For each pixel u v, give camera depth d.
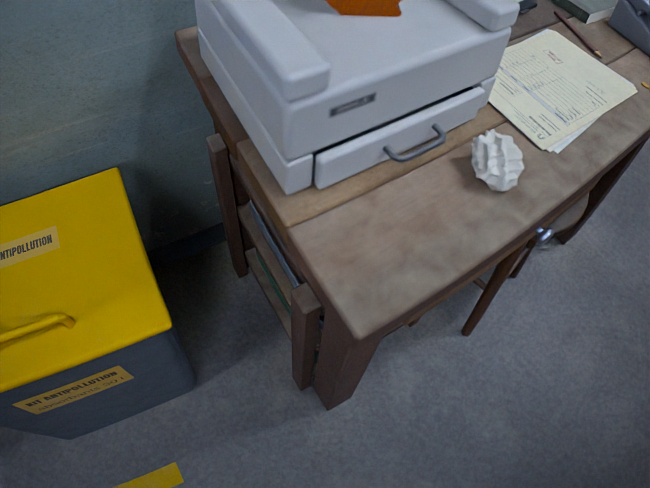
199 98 0.912
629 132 0.639
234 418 0.895
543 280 1.206
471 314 1.034
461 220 0.510
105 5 0.686
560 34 0.854
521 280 1.208
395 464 0.829
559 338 1.064
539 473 0.795
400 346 1.058
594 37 0.857
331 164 0.505
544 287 1.188
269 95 0.459
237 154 0.608
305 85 0.422
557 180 0.561
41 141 0.760
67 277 0.632
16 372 0.503
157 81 0.831
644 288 1.168
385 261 0.466
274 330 1.077
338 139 0.505
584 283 1.194
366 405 0.938
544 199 0.536
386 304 0.427
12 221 0.695
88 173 0.865
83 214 0.727
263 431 0.877
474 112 0.625
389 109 0.523
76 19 0.671
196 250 1.225
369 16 0.563
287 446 0.854
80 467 0.754
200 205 1.119
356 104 0.482
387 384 0.979
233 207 0.967
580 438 0.850
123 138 0.864
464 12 0.578
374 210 0.517
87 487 0.723
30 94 0.697
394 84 0.498
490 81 0.623
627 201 1.436
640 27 0.823
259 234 0.952
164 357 0.700
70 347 0.547
